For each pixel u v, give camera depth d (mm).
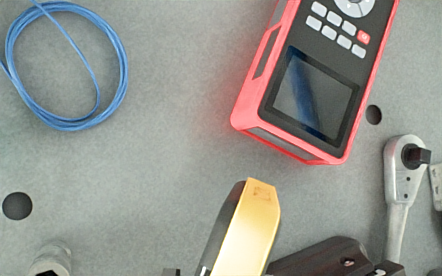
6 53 277
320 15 324
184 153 326
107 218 303
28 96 280
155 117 320
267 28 352
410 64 410
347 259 338
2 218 279
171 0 329
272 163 351
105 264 301
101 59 308
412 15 415
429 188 409
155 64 322
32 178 287
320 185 366
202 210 328
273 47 313
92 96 305
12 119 285
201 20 337
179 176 323
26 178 286
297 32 316
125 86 309
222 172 335
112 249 303
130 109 313
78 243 295
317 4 323
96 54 307
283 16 324
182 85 328
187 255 322
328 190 368
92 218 299
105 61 309
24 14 283
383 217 387
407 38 411
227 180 336
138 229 310
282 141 329
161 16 326
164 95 323
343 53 329
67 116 298
